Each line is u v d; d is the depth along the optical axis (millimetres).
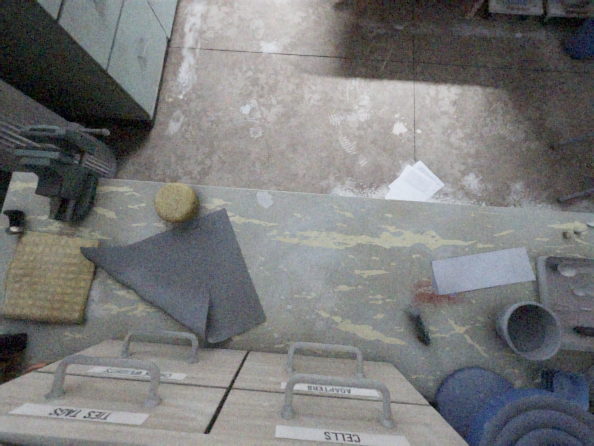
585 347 360
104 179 414
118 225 400
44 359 364
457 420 333
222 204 405
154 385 220
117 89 1103
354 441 191
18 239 388
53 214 382
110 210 404
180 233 396
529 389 272
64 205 394
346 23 1562
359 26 1557
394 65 1506
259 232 397
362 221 400
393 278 383
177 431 183
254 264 388
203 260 388
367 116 1445
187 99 1469
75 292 371
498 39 1537
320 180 1376
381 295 379
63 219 390
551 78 1486
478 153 1402
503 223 398
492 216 400
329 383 220
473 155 1400
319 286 382
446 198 1355
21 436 170
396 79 1489
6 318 375
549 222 398
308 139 1421
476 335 368
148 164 1396
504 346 365
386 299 378
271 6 1587
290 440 187
